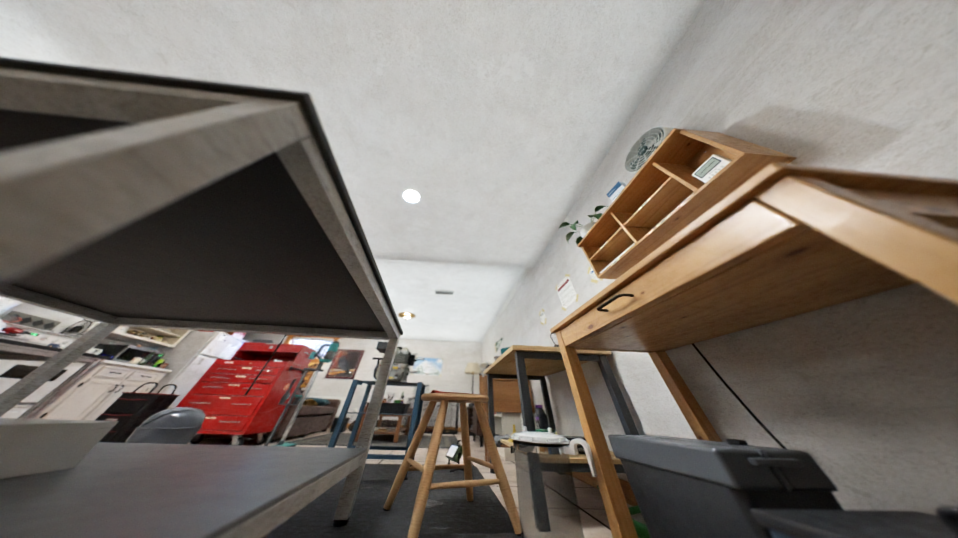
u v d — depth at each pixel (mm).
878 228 231
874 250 232
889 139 450
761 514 302
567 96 1116
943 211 276
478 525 715
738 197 339
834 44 532
